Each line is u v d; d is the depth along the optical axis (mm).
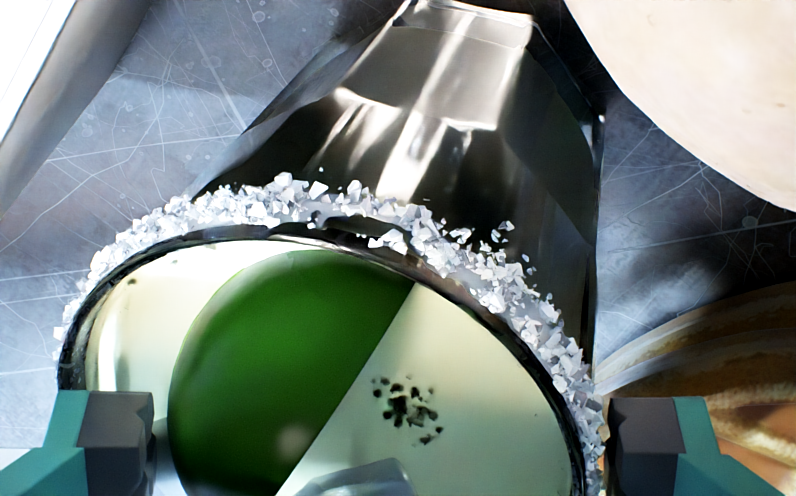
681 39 220
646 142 337
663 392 327
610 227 351
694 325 347
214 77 355
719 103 223
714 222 344
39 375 422
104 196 383
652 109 241
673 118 236
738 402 319
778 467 328
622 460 257
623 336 367
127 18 316
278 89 353
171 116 364
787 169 230
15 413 433
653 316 362
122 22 311
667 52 223
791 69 210
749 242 344
